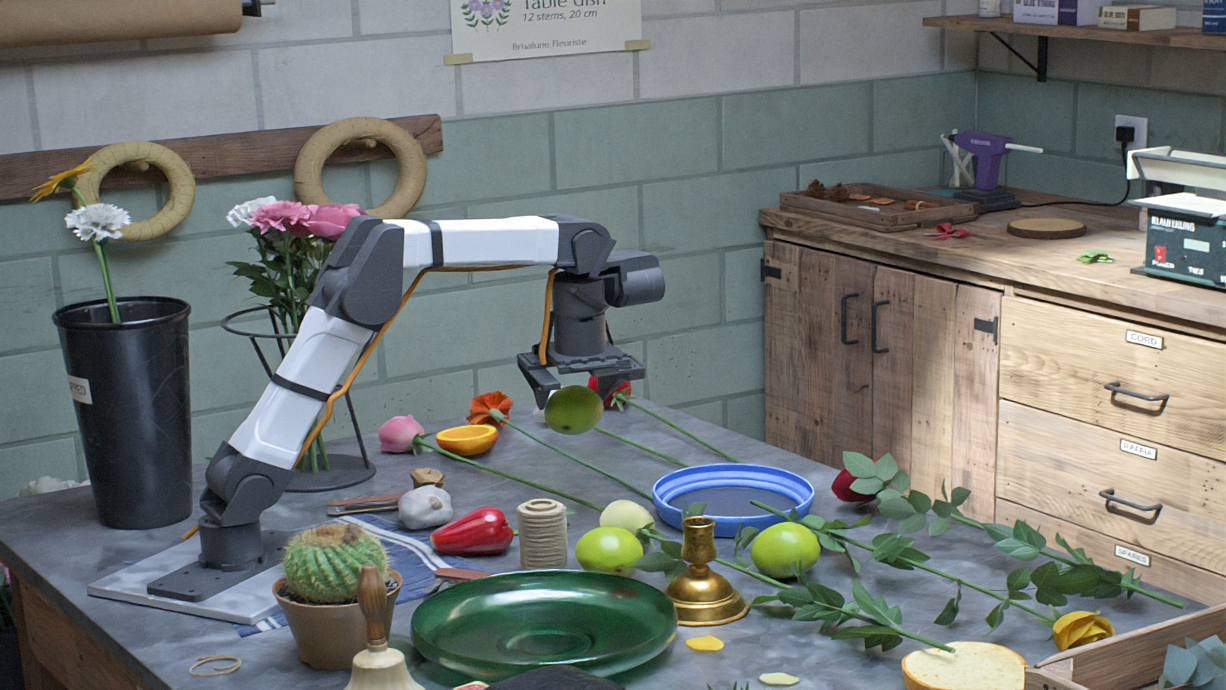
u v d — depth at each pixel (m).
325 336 2.061
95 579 2.126
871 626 1.861
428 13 3.755
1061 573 2.083
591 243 2.164
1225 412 3.307
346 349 2.078
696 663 1.871
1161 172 3.524
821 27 4.260
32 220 3.451
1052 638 1.882
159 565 2.129
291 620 1.863
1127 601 1.984
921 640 1.835
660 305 4.219
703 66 4.122
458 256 2.112
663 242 4.181
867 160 4.421
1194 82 4.016
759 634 1.938
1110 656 1.744
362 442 2.463
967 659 1.821
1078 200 4.289
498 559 2.161
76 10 3.269
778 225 4.223
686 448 2.552
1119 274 3.537
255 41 3.586
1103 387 3.529
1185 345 3.350
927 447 3.966
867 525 2.245
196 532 2.270
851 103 4.357
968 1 4.460
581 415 2.280
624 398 2.706
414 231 2.073
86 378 2.214
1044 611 1.980
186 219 3.601
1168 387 3.401
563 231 2.151
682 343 4.276
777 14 4.189
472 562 2.154
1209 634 1.812
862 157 4.414
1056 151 4.377
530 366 2.236
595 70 3.985
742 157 4.235
